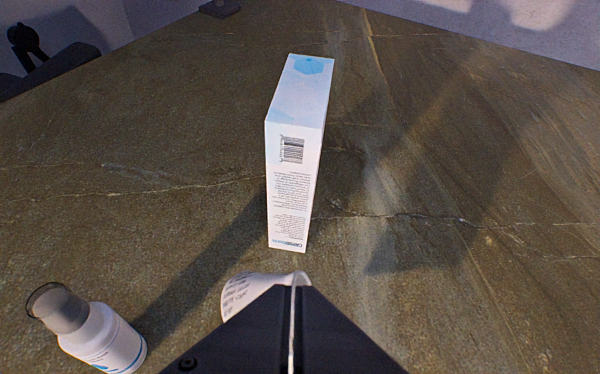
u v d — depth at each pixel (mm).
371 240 317
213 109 441
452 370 245
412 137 421
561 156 410
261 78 496
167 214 326
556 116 465
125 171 361
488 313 275
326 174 372
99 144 387
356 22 643
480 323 269
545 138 432
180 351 246
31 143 383
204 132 410
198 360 63
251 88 478
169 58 523
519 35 910
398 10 1034
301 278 121
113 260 292
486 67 549
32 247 296
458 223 335
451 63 553
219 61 524
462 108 468
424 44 594
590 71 555
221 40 570
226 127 418
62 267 285
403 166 386
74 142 388
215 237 312
